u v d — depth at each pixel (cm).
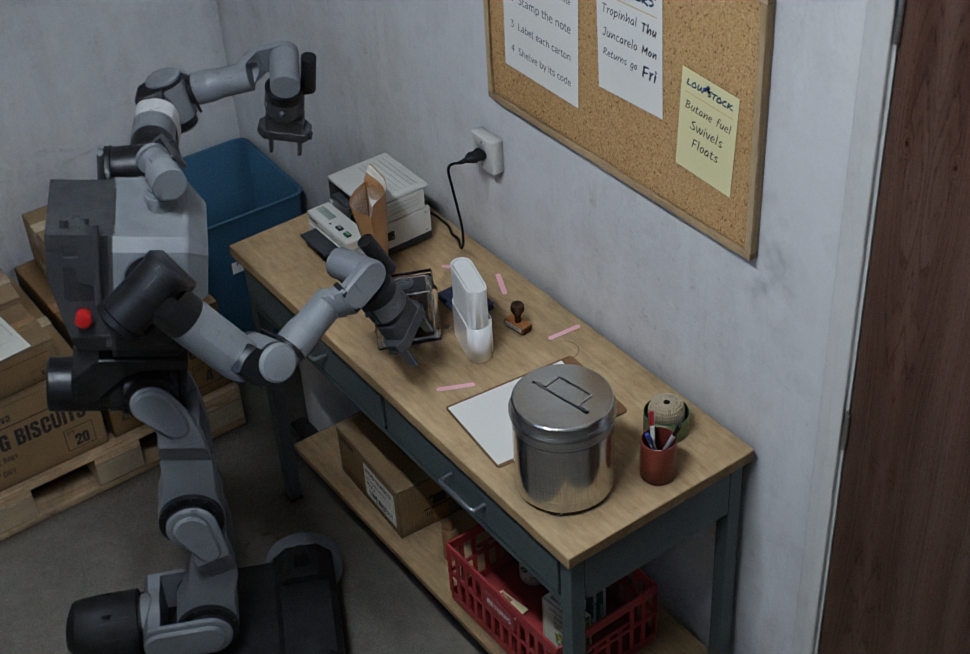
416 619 383.5
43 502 421.4
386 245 336.0
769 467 302.6
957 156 227.2
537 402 281.8
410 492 372.8
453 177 364.8
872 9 227.2
